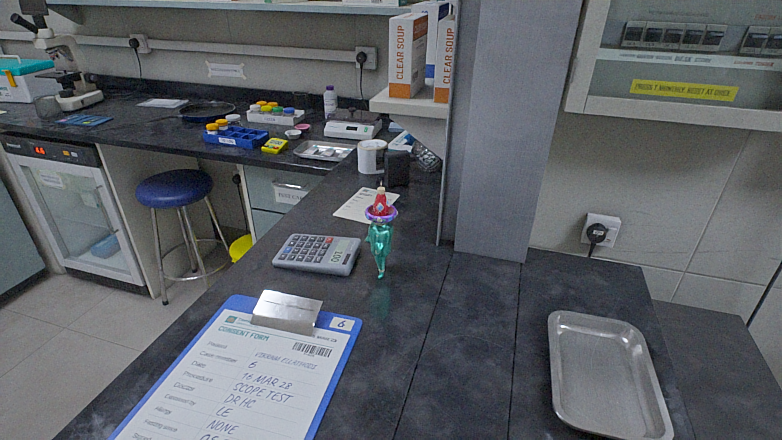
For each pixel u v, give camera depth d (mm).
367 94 1827
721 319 1089
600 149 1079
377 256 721
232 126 1613
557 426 504
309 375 562
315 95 1884
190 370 567
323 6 1500
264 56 1886
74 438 488
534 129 658
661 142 1027
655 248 1162
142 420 504
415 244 836
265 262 782
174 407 519
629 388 546
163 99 2059
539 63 609
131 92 2128
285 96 1933
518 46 607
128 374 566
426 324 649
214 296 701
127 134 1631
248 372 565
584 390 543
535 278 745
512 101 647
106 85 2225
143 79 2131
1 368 1729
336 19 1709
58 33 2176
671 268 1176
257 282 733
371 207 711
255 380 554
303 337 619
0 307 2038
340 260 757
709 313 1108
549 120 644
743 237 1077
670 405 529
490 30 608
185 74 2062
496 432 498
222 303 687
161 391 539
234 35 1880
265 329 632
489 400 535
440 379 562
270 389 543
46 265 2258
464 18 641
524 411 522
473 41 653
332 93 1875
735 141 977
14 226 2001
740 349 1003
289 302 654
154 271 2062
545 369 576
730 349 1003
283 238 851
